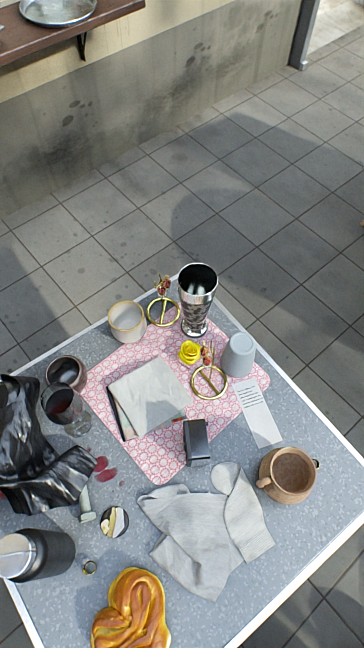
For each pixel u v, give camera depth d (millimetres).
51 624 748
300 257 2074
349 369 1785
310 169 2381
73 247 2086
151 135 2475
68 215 2188
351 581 1409
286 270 2034
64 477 814
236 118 2595
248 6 2295
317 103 2679
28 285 1972
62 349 1012
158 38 2054
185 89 2405
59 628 746
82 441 906
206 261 2054
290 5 2506
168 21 2030
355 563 1435
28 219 2171
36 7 1491
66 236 2119
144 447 900
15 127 1876
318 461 878
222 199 2258
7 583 786
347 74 2838
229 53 2442
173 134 2513
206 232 2144
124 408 918
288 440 913
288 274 2023
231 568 793
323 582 1407
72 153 2183
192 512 820
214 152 2440
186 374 983
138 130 2380
